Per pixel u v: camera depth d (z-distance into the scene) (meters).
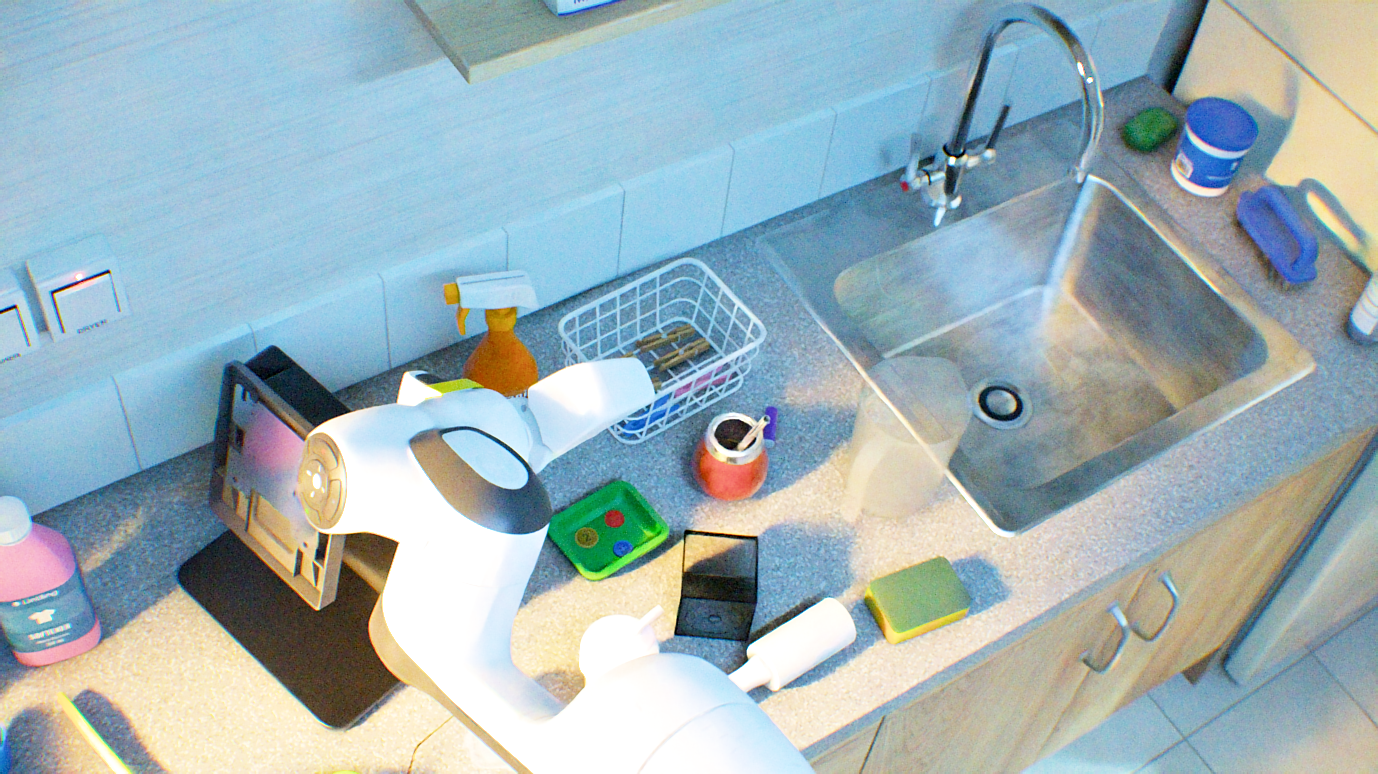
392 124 1.544
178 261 1.510
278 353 1.483
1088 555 1.735
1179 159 2.116
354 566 1.612
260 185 1.501
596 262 1.871
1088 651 2.086
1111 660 2.025
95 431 1.590
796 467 1.769
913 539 1.725
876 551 1.710
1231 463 1.838
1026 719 2.166
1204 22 2.174
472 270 1.753
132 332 1.541
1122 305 2.172
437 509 1.076
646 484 1.734
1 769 1.421
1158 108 2.189
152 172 1.412
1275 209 2.015
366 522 1.088
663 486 1.735
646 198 1.836
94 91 1.311
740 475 1.682
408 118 1.550
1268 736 2.656
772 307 1.913
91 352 1.528
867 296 2.029
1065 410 2.126
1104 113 2.211
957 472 1.783
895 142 2.043
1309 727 2.674
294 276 1.619
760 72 1.808
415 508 1.079
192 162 1.432
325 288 1.659
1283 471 1.849
